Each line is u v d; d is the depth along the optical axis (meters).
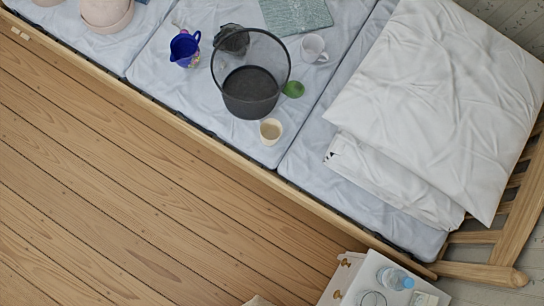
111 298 1.736
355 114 1.177
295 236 1.838
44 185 1.810
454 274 1.279
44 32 1.632
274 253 1.819
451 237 1.478
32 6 1.505
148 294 1.751
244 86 1.485
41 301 1.712
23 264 1.737
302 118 1.484
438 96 1.142
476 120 1.149
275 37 1.242
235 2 1.554
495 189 1.159
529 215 1.073
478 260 1.298
